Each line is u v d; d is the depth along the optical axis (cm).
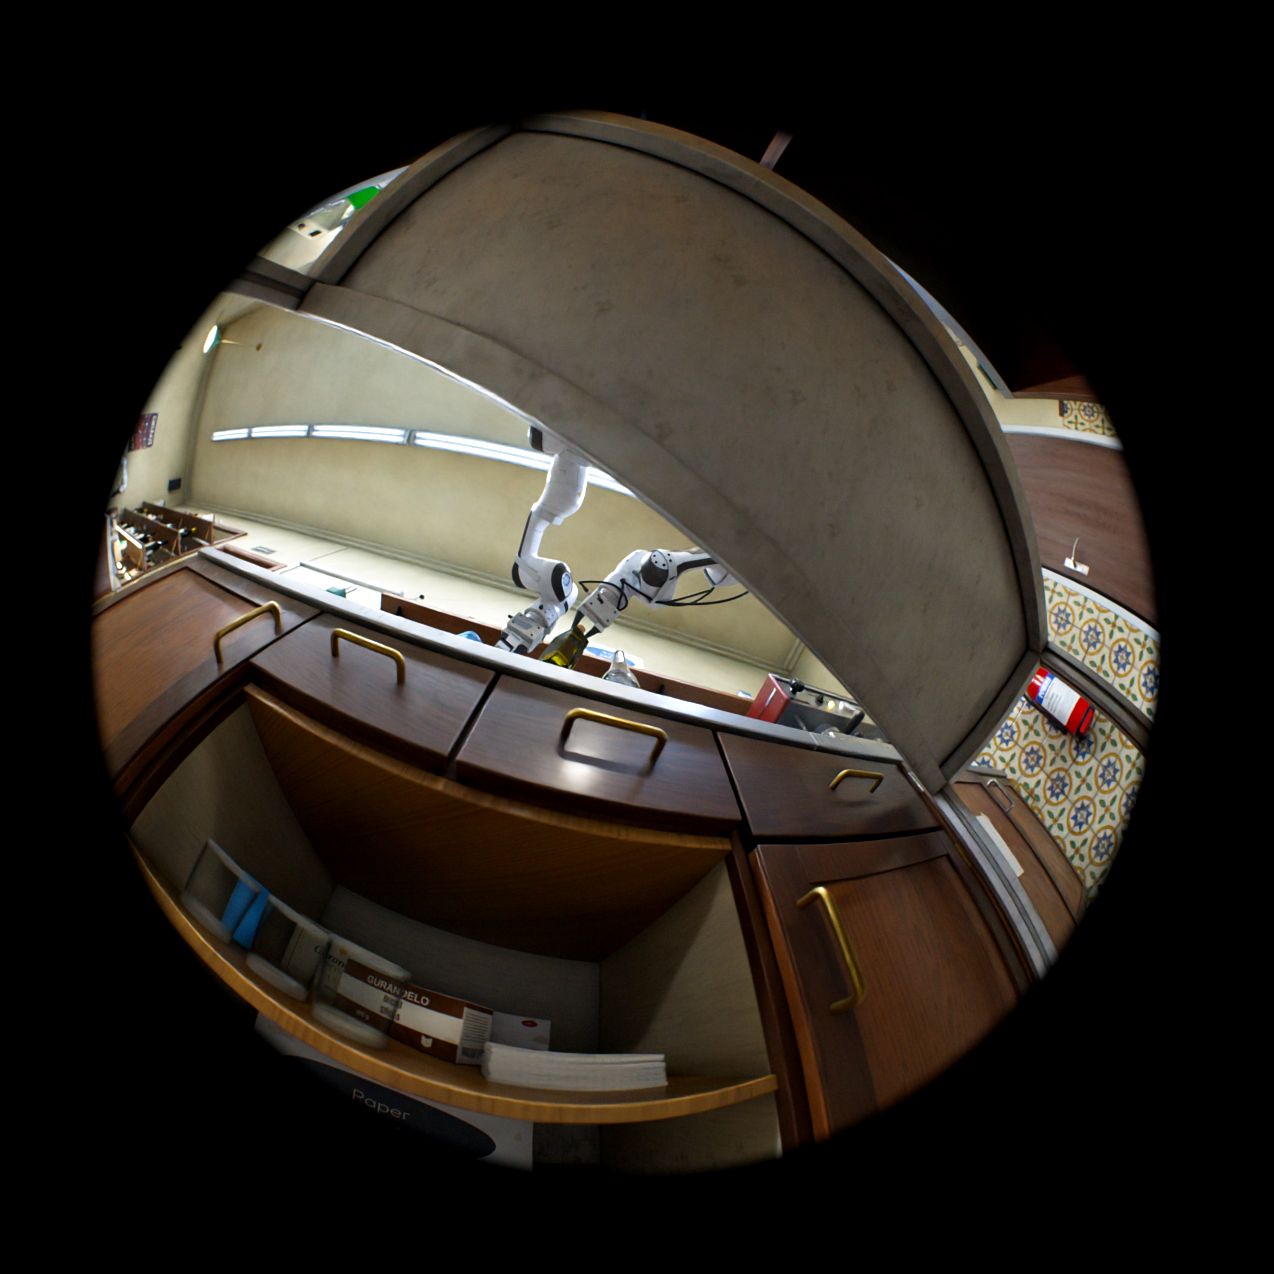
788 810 36.6
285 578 40.4
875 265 10.9
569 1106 6.7
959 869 28.4
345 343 146.3
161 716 10.1
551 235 14.1
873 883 27.3
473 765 29.2
